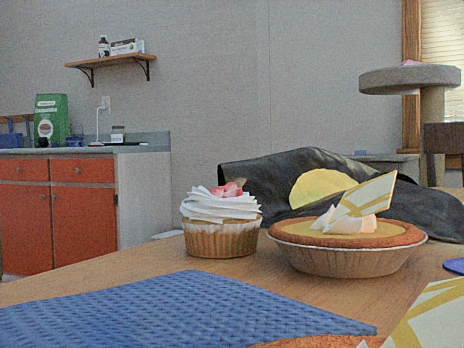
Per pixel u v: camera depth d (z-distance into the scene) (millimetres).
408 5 1961
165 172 2637
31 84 3272
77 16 2995
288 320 205
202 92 2540
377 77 1602
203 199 353
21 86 3330
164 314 216
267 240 410
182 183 2649
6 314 219
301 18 2223
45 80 3194
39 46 3203
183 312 218
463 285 105
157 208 2581
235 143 2454
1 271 2971
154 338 187
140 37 2739
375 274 288
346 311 234
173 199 2690
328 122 2188
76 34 3011
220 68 2472
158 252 373
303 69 2235
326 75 2178
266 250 371
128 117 2827
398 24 2001
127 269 324
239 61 2410
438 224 380
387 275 295
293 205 555
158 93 2697
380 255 277
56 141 2921
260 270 313
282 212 537
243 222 346
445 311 100
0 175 2792
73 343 175
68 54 3061
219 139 2503
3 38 3400
